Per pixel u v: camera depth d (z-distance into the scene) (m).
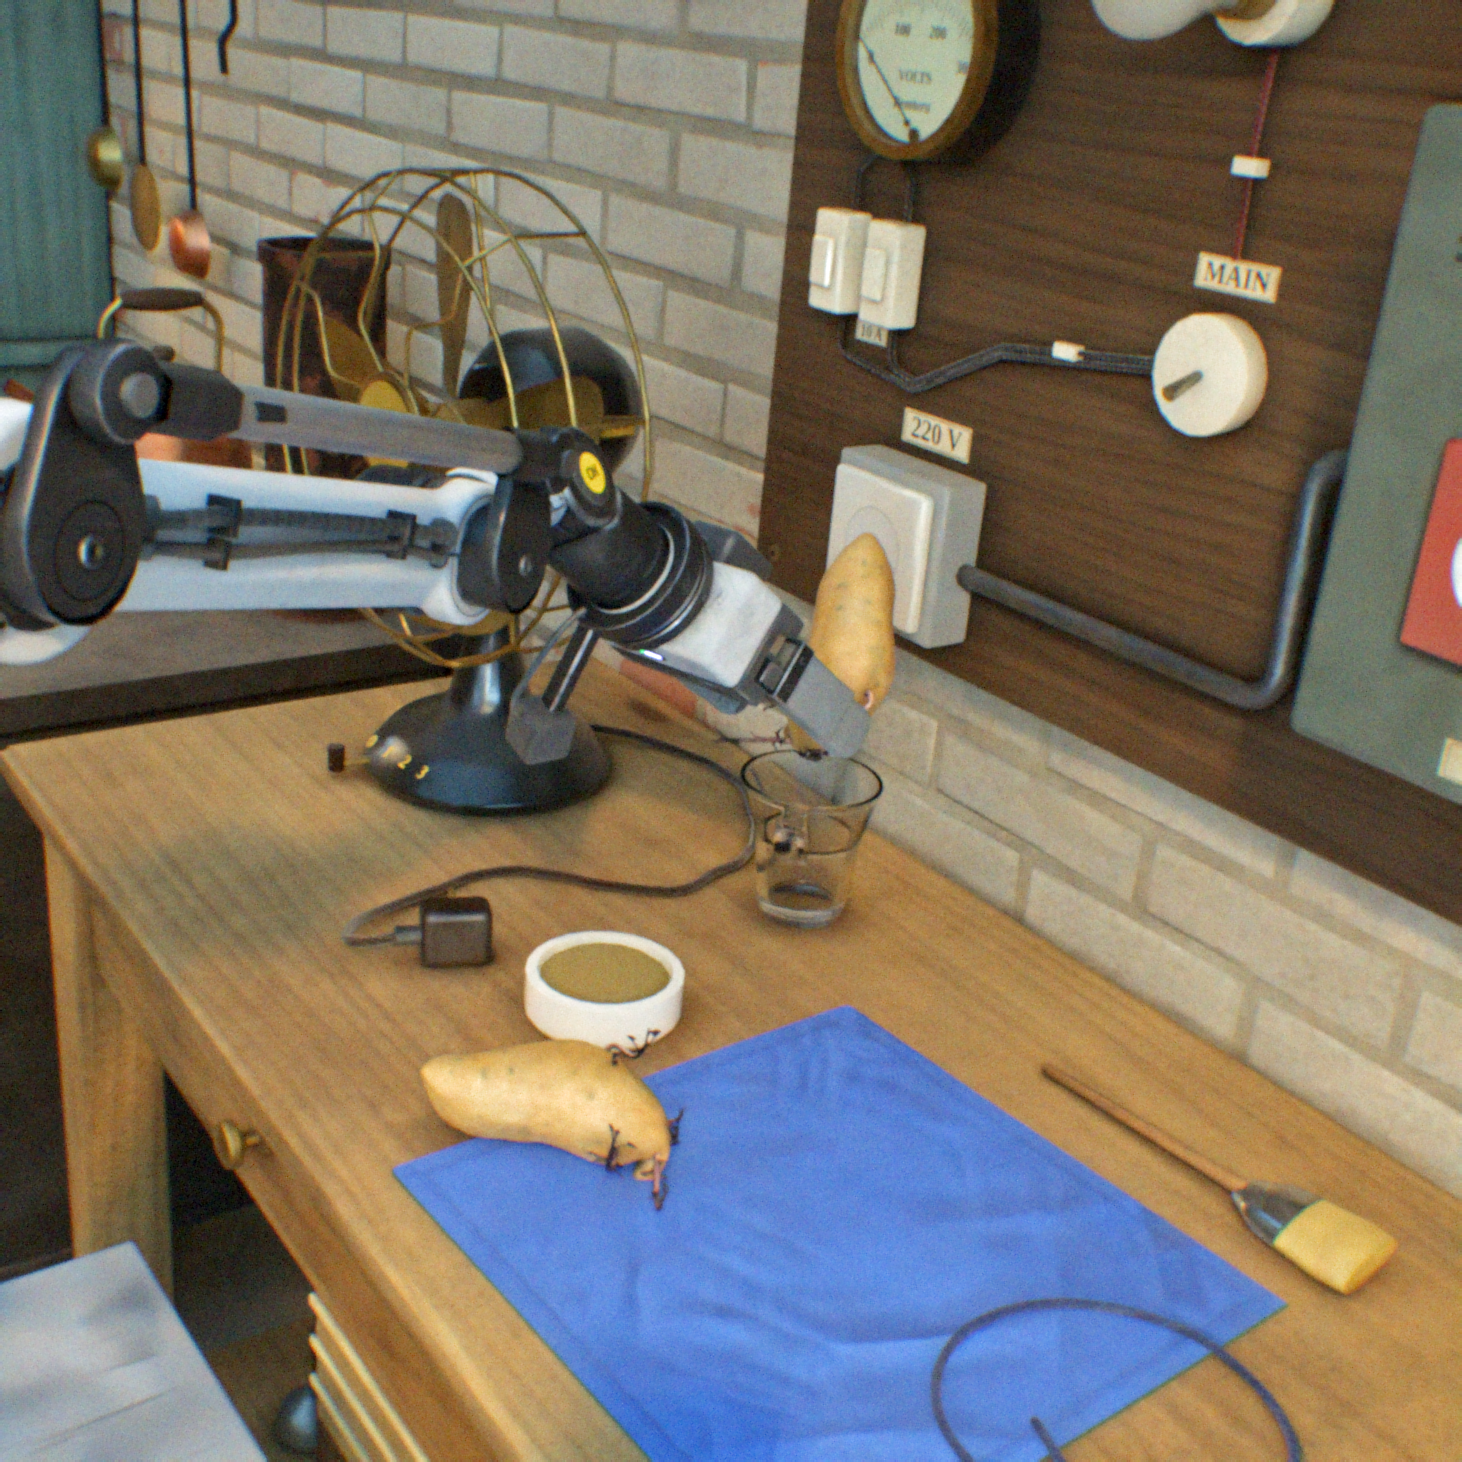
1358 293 0.825
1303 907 0.949
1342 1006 0.936
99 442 0.449
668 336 1.351
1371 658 0.734
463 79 1.551
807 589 1.206
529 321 1.521
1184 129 0.891
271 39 1.870
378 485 0.638
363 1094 0.885
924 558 1.049
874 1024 0.981
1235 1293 0.795
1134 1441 0.708
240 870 1.091
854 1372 0.730
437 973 0.997
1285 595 0.862
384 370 1.103
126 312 2.406
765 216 1.233
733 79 1.234
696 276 1.307
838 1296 0.772
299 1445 1.391
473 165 1.556
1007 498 1.035
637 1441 0.686
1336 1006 0.939
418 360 1.702
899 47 1.003
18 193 2.309
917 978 1.034
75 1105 1.307
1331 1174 0.886
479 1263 0.774
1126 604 0.972
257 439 0.497
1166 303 0.917
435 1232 0.792
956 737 1.153
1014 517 1.033
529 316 1.521
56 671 1.523
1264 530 0.890
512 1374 0.715
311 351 1.592
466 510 0.676
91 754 1.230
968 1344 0.751
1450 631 0.693
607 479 0.788
